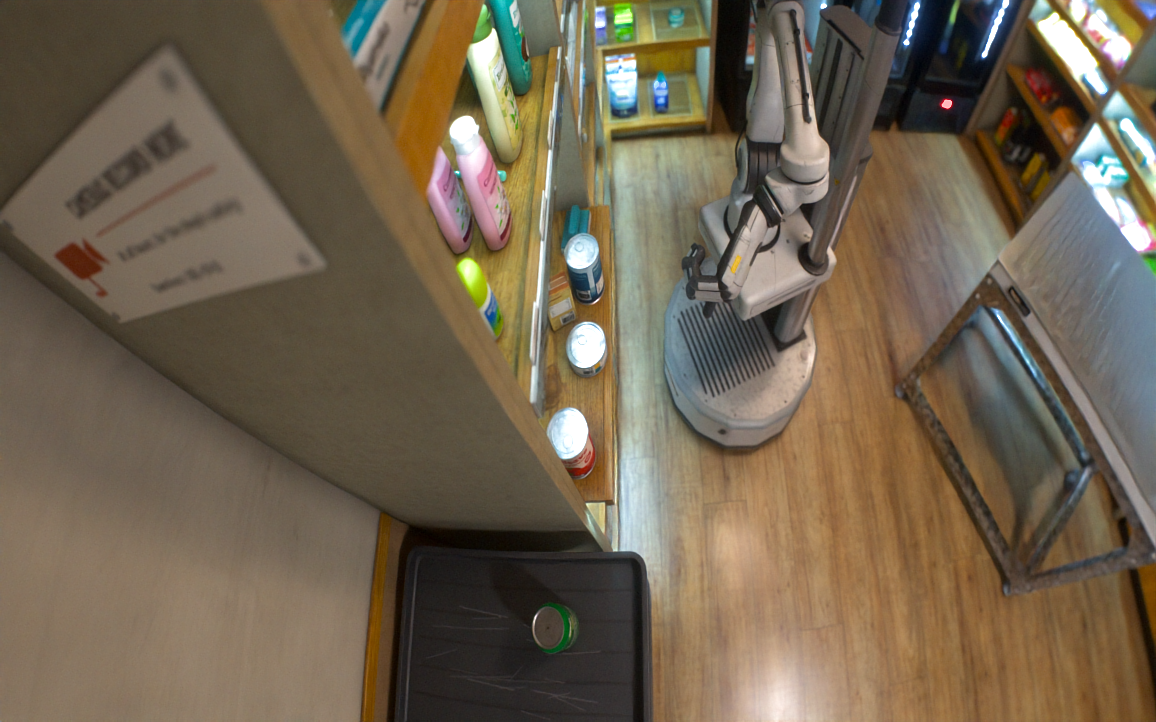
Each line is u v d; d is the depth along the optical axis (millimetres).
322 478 630
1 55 91
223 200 179
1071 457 1345
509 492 617
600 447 847
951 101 1988
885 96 2064
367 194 193
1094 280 876
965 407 1560
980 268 1800
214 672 374
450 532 926
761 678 1347
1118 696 923
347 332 289
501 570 785
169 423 362
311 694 533
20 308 200
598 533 983
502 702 688
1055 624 1123
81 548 243
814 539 1501
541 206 576
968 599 1271
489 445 462
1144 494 632
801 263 1070
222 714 371
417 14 307
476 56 523
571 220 1014
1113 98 1076
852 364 1740
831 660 1319
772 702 1306
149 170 156
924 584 1340
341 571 654
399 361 322
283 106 150
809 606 1411
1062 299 881
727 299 761
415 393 366
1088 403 773
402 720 682
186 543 368
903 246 1925
